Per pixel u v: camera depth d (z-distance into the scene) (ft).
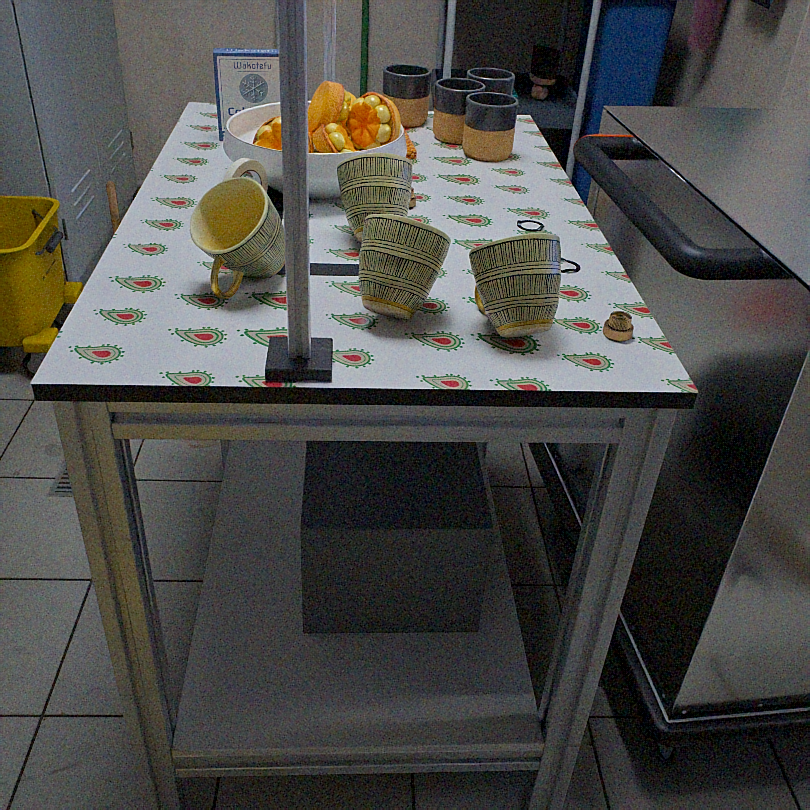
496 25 9.245
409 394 2.513
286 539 4.586
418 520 3.755
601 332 2.845
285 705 3.732
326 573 3.834
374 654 3.985
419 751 3.628
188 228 3.369
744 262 3.126
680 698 3.985
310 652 3.975
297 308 2.454
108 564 2.914
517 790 4.292
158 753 3.528
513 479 6.341
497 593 4.344
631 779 4.375
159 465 6.257
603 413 2.634
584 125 8.500
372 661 3.952
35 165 7.283
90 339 2.634
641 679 4.263
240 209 2.983
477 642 4.076
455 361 2.642
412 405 2.542
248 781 4.255
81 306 2.803
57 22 7.348
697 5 7.551
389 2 9.076
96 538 2.818
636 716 4.698
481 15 9.182
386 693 3.811
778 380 3.072
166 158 4.025
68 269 7.858
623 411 2.634
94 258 8.795
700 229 3.605
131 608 3.019
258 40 9.250
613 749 4.513
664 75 9.211
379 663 3.944
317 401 2.509
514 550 5.718
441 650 4.026
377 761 3.685
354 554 3.775
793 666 3.957
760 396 3.192
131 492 2.840
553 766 3.809
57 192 7.444
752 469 3.265
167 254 3.163
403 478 3.990
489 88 4.516
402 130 3.748
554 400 2.555
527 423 2.671
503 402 2.549
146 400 2.474
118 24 9.109
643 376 2.627
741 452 3.340
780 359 3.055
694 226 3.657
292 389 2.480
